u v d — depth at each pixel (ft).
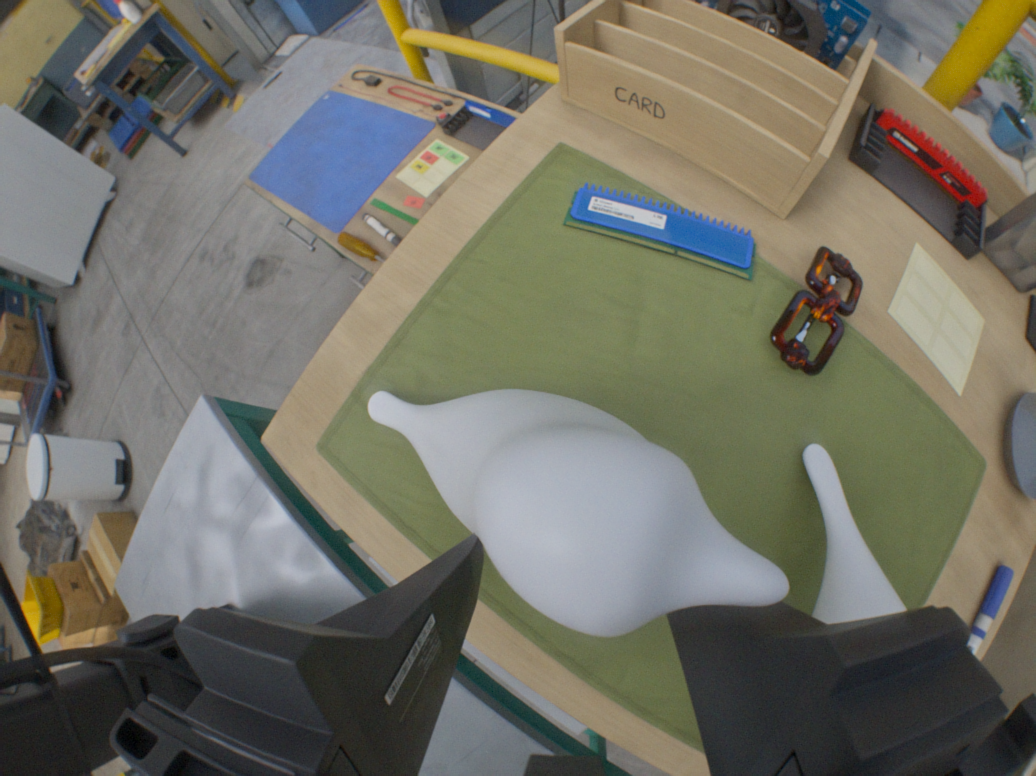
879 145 0.741
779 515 0.730
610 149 0.910
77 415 4.697
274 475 1.031
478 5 2.640
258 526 0.938
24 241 3.731
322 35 5.039
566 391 0.835
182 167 5.055
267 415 1.294
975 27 0.361
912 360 0.719
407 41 2.199
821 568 0.695
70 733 0.278
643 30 0.806
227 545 0.946
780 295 0.792
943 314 0.711
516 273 0.889
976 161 0.637
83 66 3.119
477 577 0.371
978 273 0.698
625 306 0.842
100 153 5.710
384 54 4.583
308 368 0.943
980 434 0.652
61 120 6.026
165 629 0.633
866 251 0.772
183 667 0.562
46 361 4.394
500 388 0.857
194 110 4.697
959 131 0.619
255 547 0.931
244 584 0.922
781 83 0.693
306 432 0.919
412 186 2.323
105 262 5.141
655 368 0.814
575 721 2.112
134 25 2.726
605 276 0.858
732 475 0.759
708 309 0.814
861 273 0.769
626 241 0.863
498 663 0.776
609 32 0.763
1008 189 0.591
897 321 0.736
